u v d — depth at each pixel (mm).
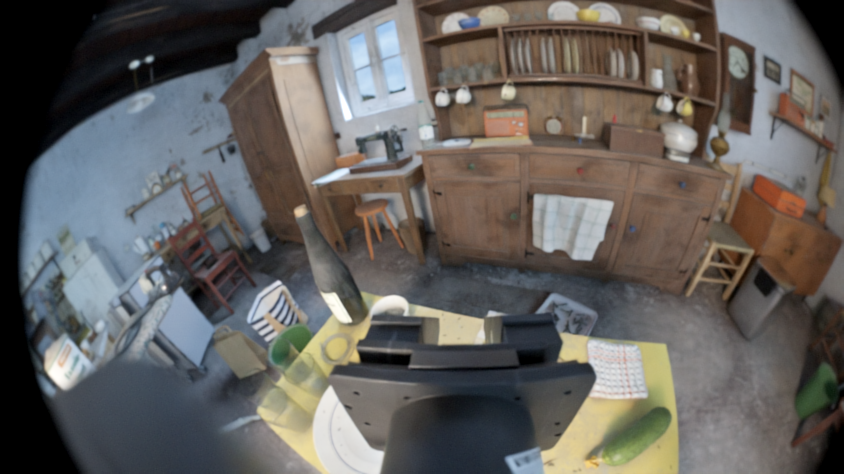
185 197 1694
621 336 1072
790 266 546
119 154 803
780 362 436
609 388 320
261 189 2105
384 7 1199
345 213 2293
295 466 709
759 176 670
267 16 1287
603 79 902
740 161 790
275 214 2258
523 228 1396
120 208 957
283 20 1313
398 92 1667
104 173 668
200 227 1568
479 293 1538
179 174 1583
